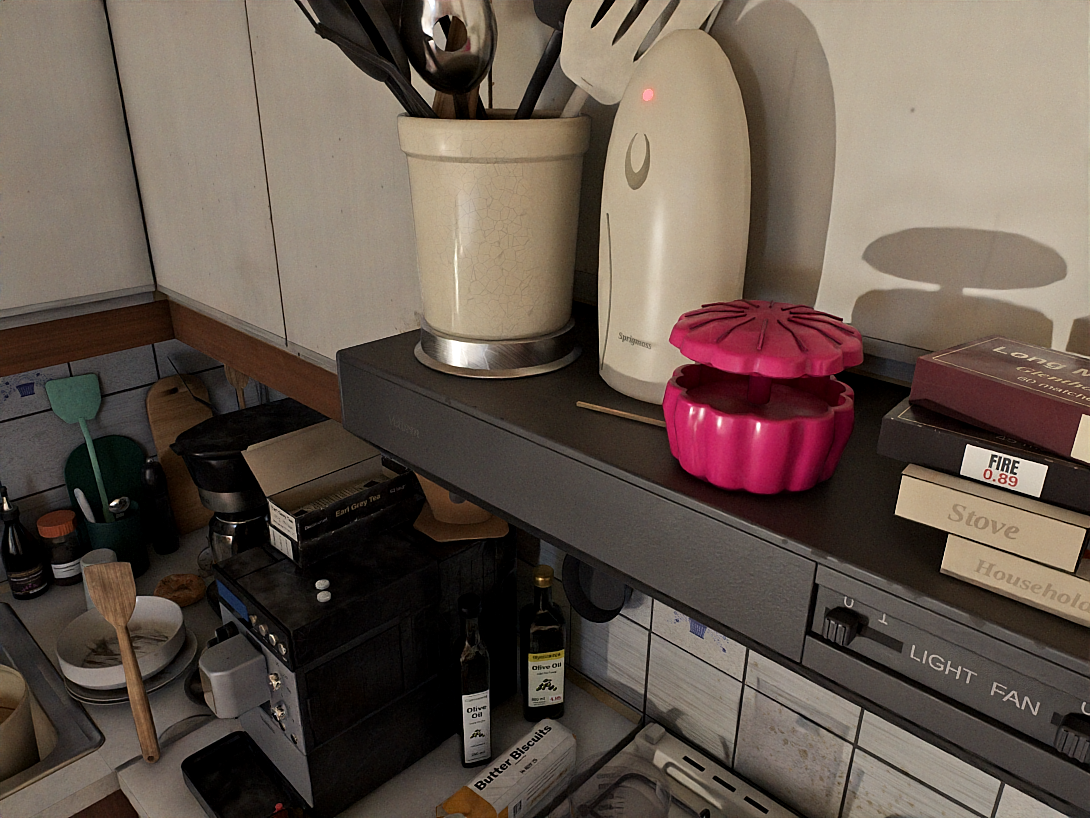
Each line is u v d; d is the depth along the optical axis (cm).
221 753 116.3
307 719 101.2
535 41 63.2
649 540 44.3
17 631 144.9
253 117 95.3
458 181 51.9
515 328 56.0
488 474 52.7
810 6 48.2
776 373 37.8
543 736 115.5
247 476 137.9
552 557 131.1
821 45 48.4
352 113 81.9
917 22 44.5
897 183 47.6
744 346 38.6
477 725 115.4
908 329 49.5
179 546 170.7
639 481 43.7
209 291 117.0
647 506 43.7
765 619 40.2
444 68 52.1
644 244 49.2
